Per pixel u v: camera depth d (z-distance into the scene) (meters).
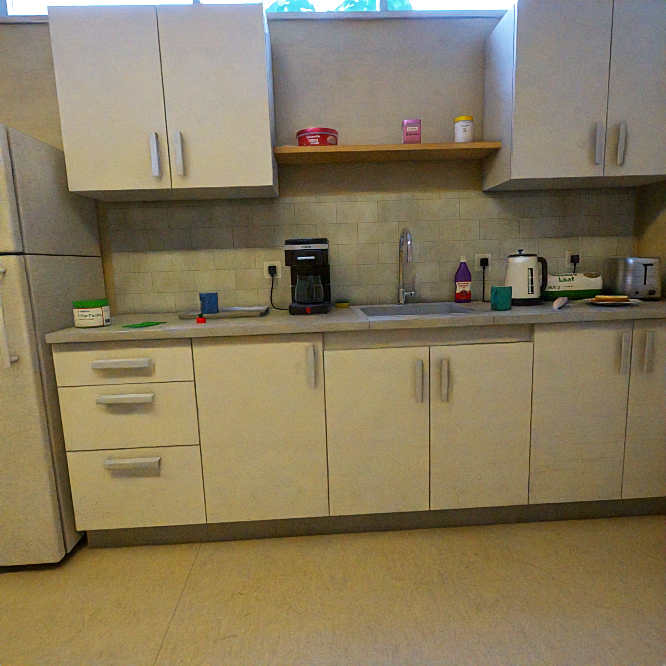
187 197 2.018
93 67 1.693
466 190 2.151
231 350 1.631
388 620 1.387
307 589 1.531
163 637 1.353
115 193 1.849
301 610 1.439
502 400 1.710
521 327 1.690
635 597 1.445
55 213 1.722
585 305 1.851
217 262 2.139
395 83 2.062
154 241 2.110
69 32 1.671
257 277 2.158
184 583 1.582
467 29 2.041
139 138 1.739
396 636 1.327
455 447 1.730
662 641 1.278
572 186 2.093
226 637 1.345
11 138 1.485
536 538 1.765
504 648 1.273
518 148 1.812
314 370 1.657
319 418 1.686
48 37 1.965
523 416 1.724
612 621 1.353
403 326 1.617
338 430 1.697
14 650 1.325
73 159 1.739
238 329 1.590
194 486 1.704
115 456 1.672
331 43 2.023
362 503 1.748
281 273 2.161
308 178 2.108
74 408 1.637
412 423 1.707
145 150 1.747
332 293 2.187
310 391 1.669
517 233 2.185
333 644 1.307
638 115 1.814
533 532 1.804
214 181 1.776
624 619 1.359
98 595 1.538
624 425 1.749
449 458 1.736
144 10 1.672
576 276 2.069
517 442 1.739
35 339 1.586
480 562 1.637
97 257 2.048
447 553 1.693
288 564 1.663
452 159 2.112
